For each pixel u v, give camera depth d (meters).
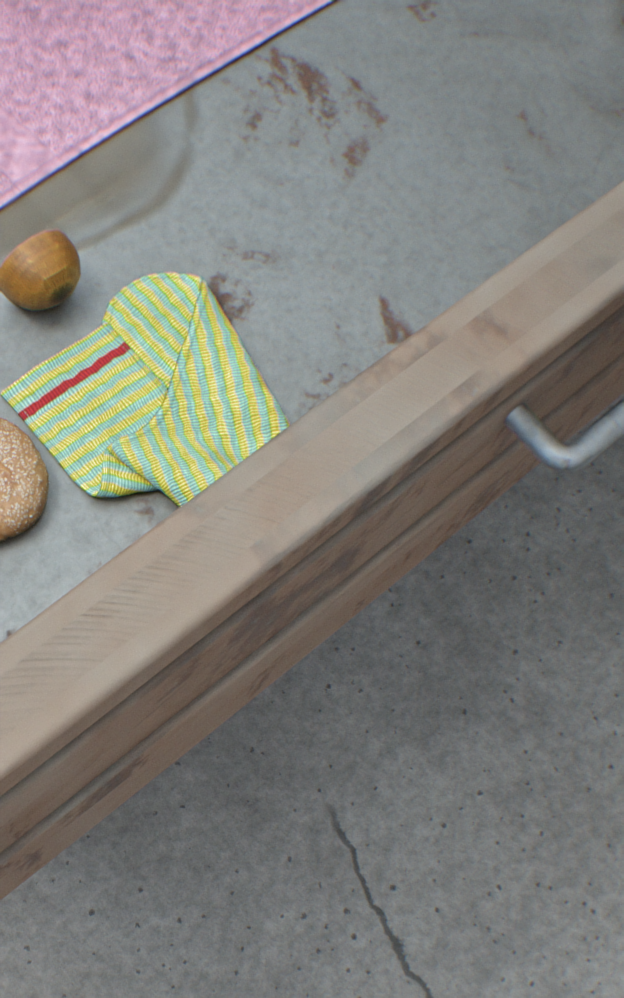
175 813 1.463
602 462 1.577
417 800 1.468
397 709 1.495
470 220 1.012
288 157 1.024
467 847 1.456
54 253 0.936
